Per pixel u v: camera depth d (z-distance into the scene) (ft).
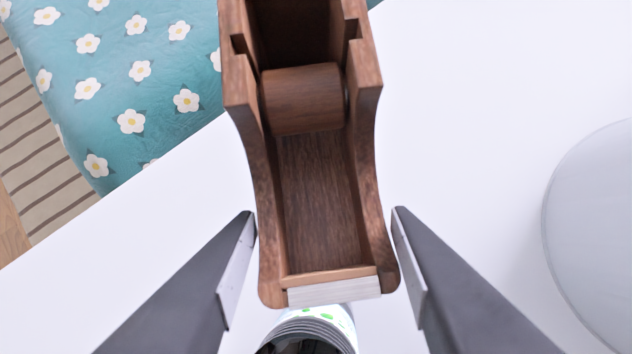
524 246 0.983
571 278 0.888
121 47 1.855
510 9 1.135
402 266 0.329
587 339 0.921
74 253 1.111
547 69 1.082
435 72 1.116
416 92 1.109
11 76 4.077
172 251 1.080
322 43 0.487
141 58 1.800
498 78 1.091
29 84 4.029
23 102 3.986
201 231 1.084
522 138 1.046
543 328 0.936
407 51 1.141
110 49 1.861
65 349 1.051
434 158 1.060
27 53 1.867
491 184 1.027
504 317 0.223
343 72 0.404
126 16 1.895
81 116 1.719
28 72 1.894
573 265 0.867
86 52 1.860
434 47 1.134
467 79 1.101
